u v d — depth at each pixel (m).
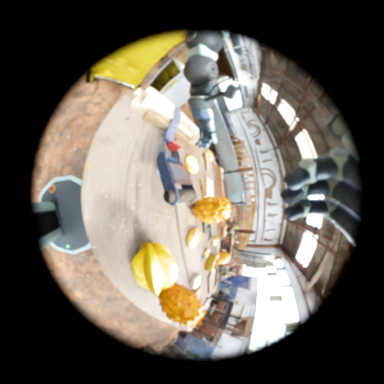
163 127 0.143
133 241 0.091
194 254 0.235
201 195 0.308
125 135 0.079
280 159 4.006
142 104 0.069
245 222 3.223
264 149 4.764
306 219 1.803
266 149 4.650
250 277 2.498
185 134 0.198
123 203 0.089
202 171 0.333
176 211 0.194
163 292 0.073
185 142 0.225
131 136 0.090
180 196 0.109
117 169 0.079
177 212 0.194
